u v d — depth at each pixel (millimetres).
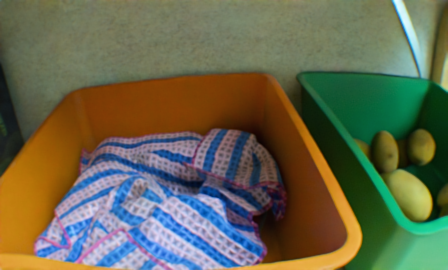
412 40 430
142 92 419
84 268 146
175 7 397
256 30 426
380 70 470
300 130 280
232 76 419
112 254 232
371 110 460
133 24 403
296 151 286
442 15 402
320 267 149
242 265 264
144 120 438
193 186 396
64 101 375
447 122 397
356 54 453
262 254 260
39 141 296
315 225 228
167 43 425
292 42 439
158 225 264
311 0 403
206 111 440
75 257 248
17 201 230
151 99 425
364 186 242
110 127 438
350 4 405
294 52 448
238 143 381
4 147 376
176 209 275
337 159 308
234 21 416
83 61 422
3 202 207
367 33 433
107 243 239
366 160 234
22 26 366
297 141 283
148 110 432
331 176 219
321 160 237
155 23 406
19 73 410
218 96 431
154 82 414
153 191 288
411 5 399
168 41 424
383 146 398
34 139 284
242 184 326
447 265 227
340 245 177
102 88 409
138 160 396
